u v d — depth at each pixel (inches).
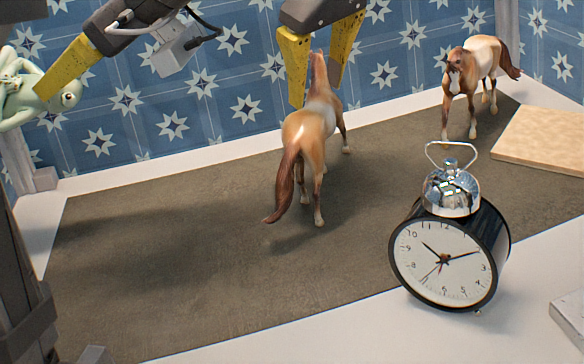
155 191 26.19
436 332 15.70
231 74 29.83
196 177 27.09
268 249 20.88
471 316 16.07
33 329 7.46
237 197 24.86
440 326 15.91
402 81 32.93
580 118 26.01
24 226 24.20
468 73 25.35
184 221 23.42
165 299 18.63
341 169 26.04
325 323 16.78
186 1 19.05
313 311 17.30
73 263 21.10
